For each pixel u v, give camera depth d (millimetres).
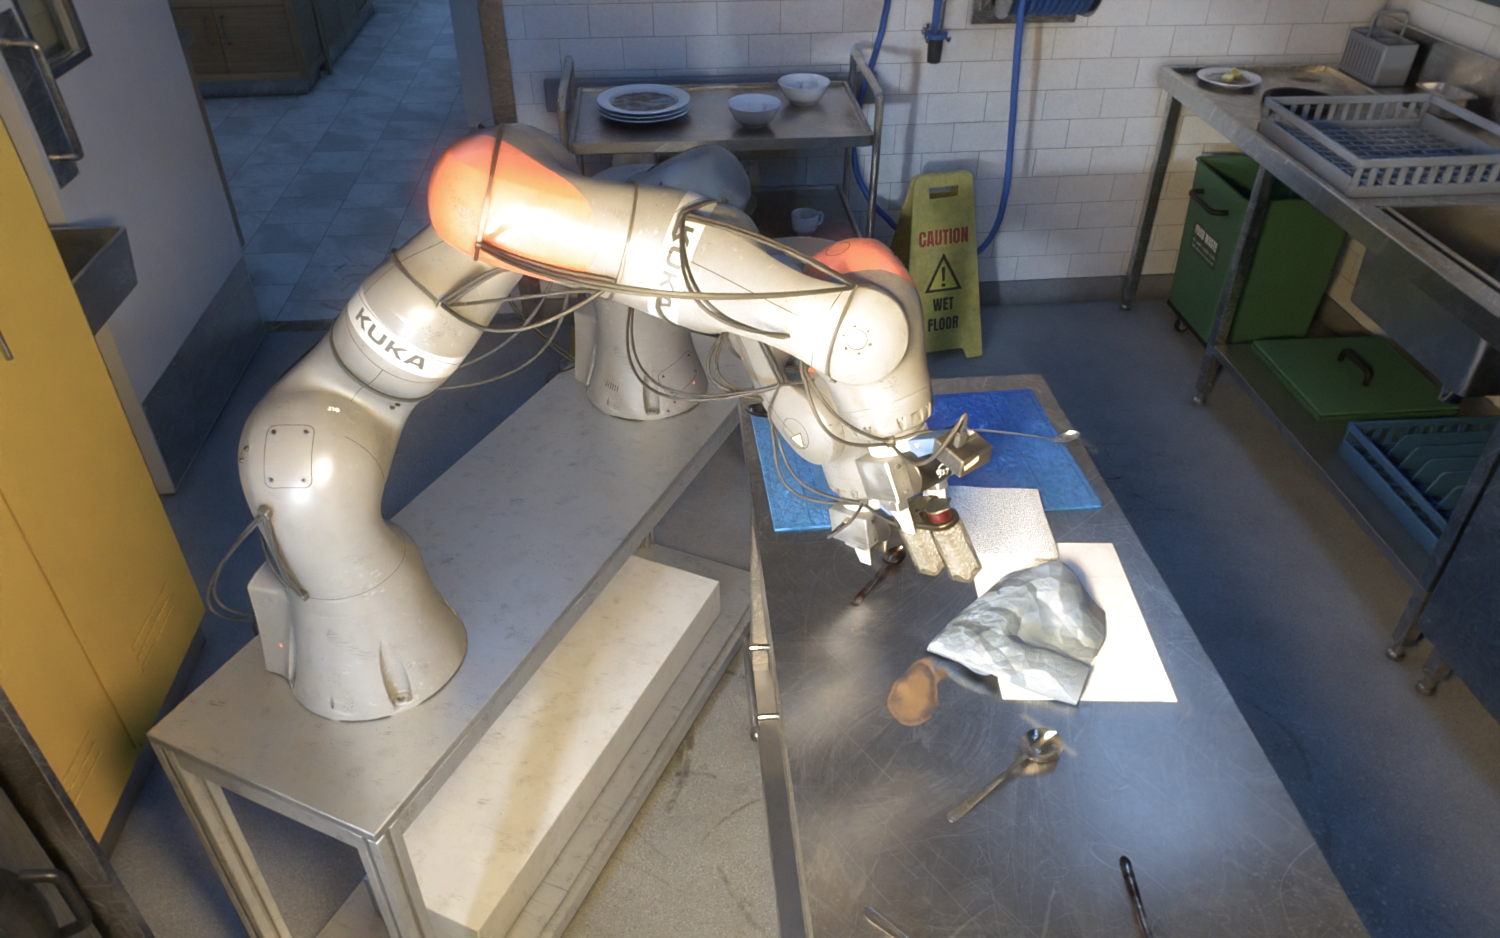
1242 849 1136
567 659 2239
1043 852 1134
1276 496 3099
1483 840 2178
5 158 1868
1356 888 2090
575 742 2064
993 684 1322
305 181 5063
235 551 2906
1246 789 1198
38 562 1899
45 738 1898
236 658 1519
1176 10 3459
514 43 3356
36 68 2505
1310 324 3557
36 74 2503
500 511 1787
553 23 3330
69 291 2043
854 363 1042
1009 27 3450
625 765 2144
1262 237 3332
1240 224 3308
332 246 4478
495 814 1935
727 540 2937
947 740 1252
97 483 2112
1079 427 3387
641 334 1939
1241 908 1081
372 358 1167
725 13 3353
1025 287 4018
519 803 1953
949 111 3596
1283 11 3487
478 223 1033
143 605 2271
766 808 1968
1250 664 2569
